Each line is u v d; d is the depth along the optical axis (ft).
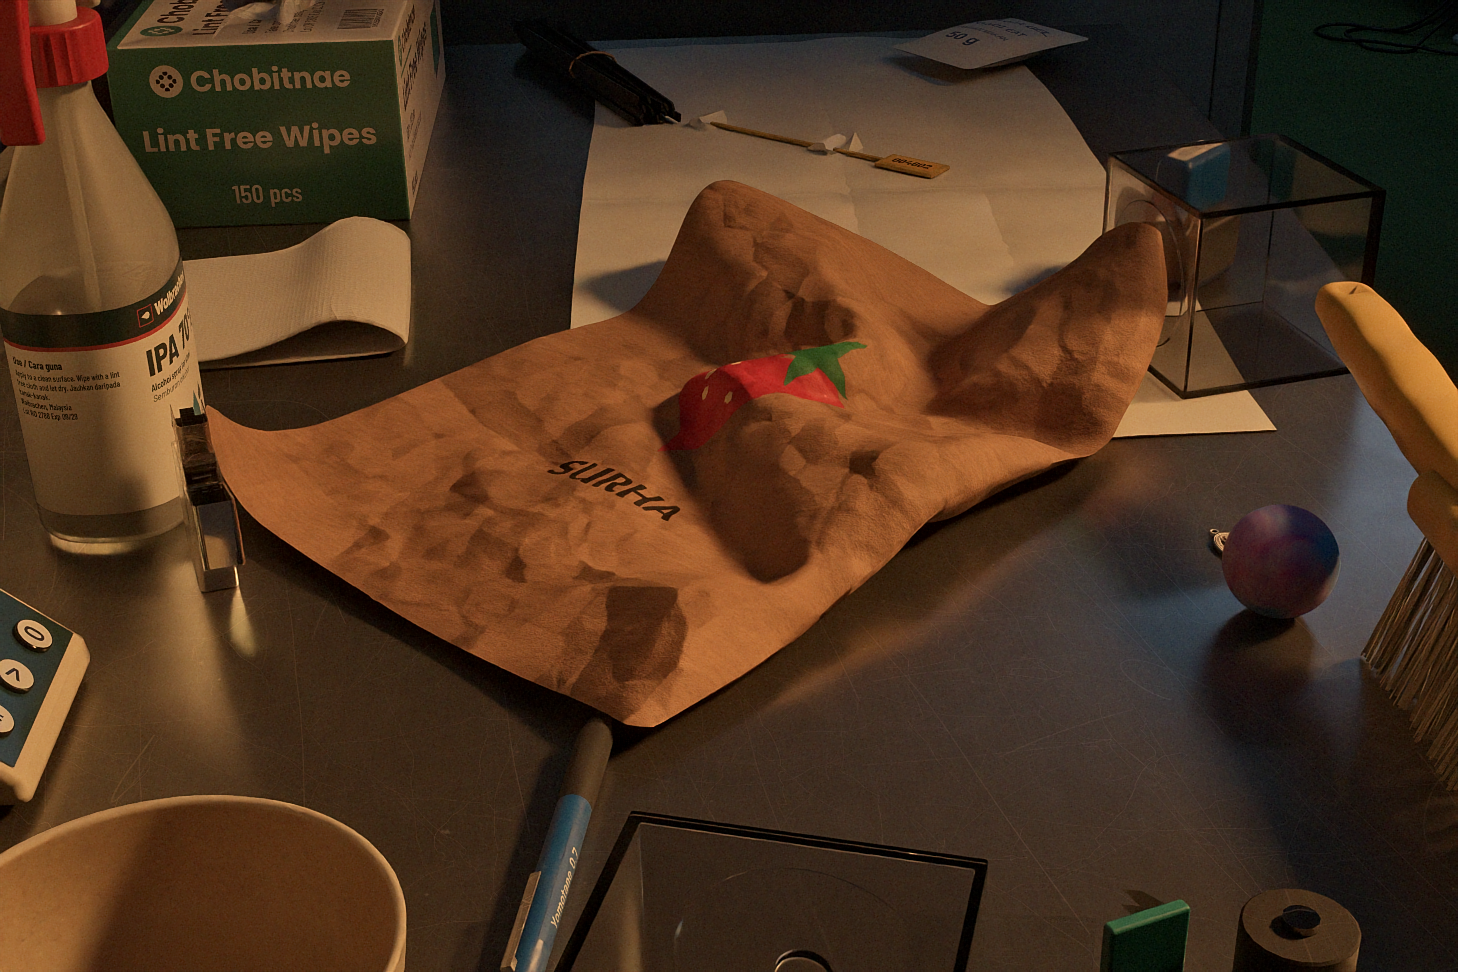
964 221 3.109
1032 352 2.468
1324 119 13.023
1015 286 2.883
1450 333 9.902
